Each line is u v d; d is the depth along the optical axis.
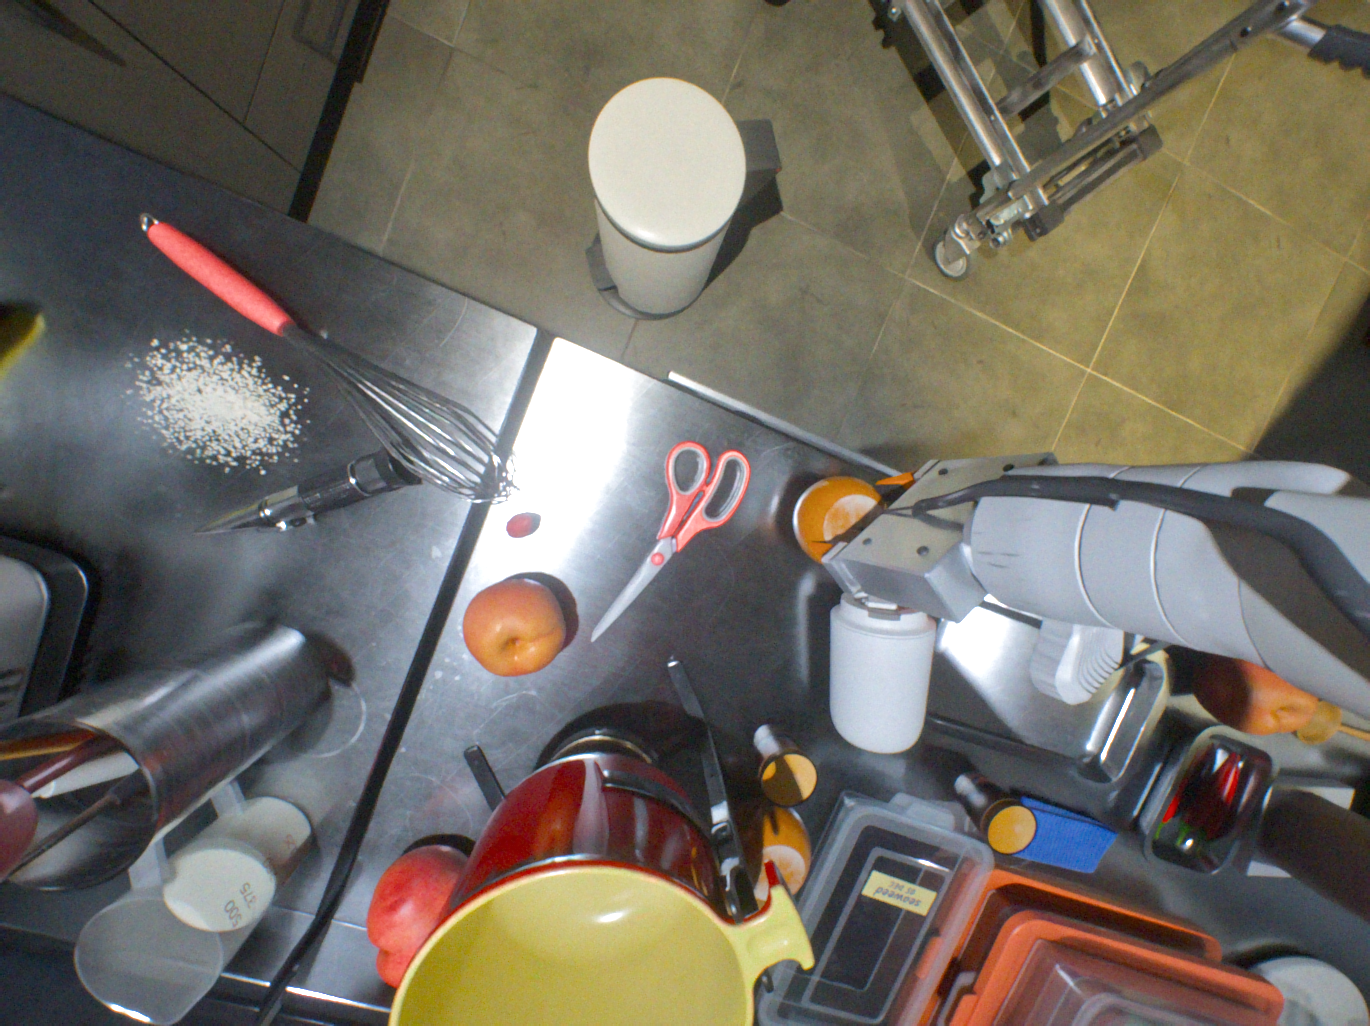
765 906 0.272
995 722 0.516
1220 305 1.435
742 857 0.332
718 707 0.482
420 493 0.429
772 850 0.431
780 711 0.489
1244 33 0.626
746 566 0.468
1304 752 0.565
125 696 0.300
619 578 0.456
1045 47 1.296
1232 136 1.380
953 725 0.507
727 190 0.842
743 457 0.443
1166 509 0.176
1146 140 1.064
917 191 1.304
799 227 1.282
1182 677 0.536
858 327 1.329
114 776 0.325
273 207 1.022
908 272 1.327
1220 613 0.160
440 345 0.417
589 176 1.214
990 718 0.514
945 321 1.353
